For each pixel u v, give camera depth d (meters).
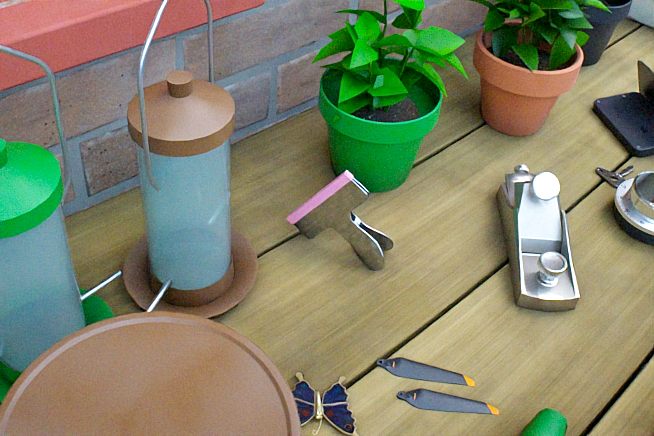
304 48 0.750
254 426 0.327
